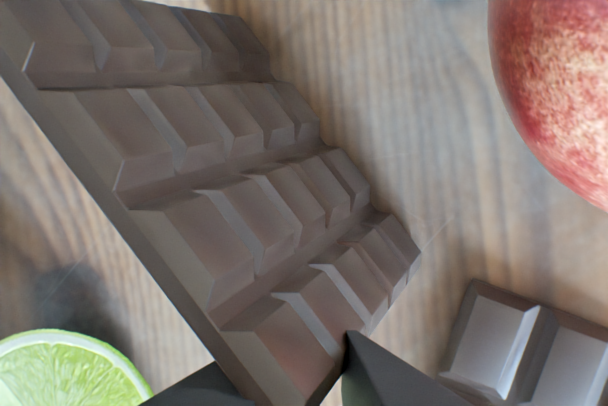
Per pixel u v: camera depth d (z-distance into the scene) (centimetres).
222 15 23.8
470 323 24.6
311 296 16.5
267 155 20.7
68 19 15.6
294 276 17.2
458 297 25.2
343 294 18.4
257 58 24.3
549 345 24.4
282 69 25.5
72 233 26.9
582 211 24.4
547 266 24.7
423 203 25.1
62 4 16.3
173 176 15.8
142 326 26.8
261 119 21.0
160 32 19.0
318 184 21.2
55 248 27.0
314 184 21.0
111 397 25.8
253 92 21.7
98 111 14.2
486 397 25.0
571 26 17.3
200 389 13.9
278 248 17.0
